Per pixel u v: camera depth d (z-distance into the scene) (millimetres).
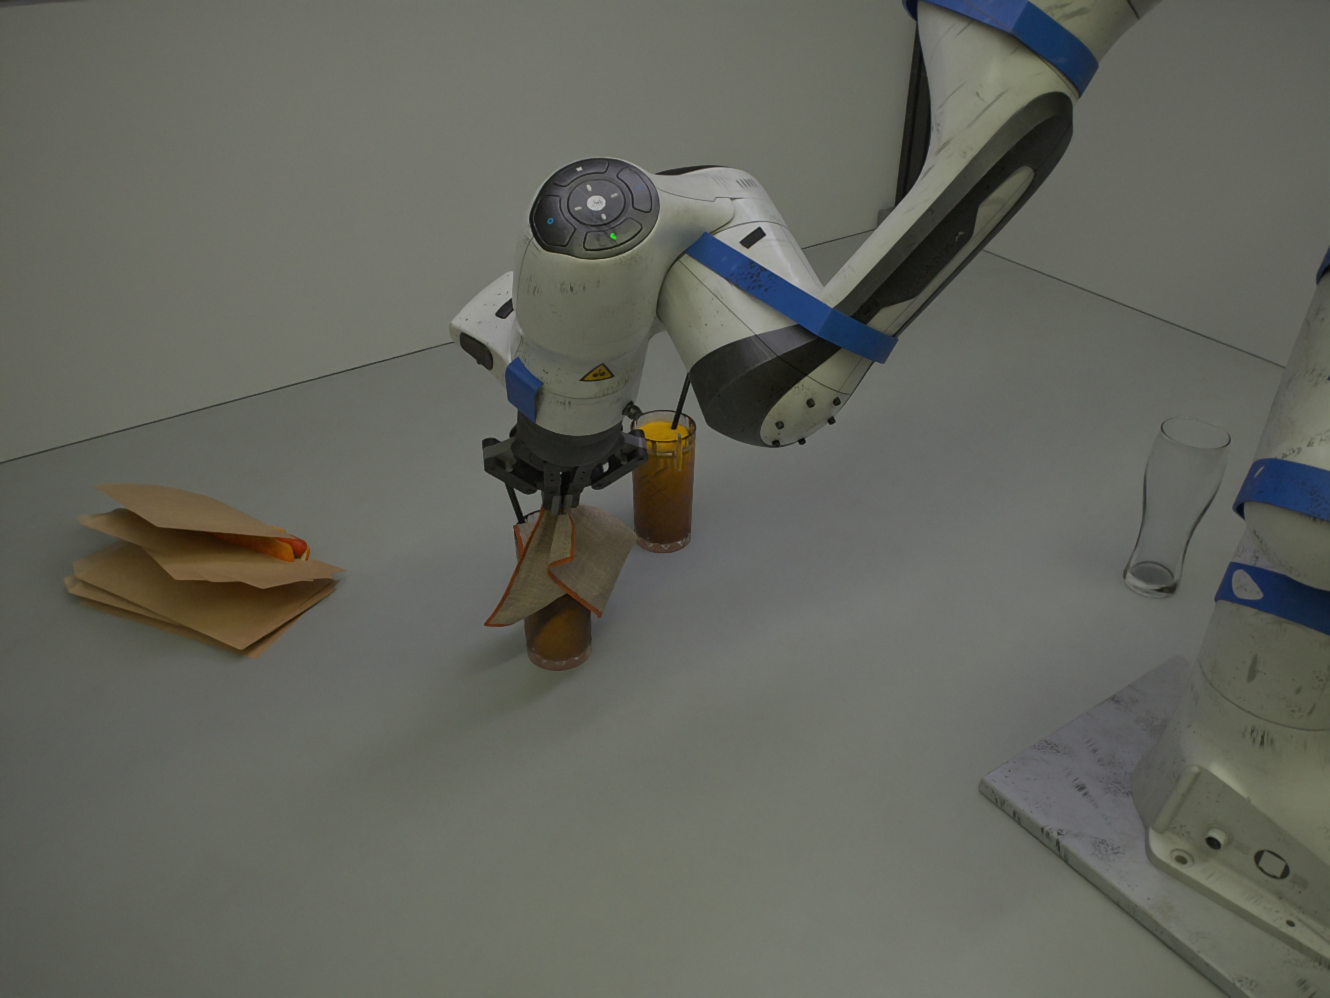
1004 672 1043
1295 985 758
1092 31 564
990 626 1099
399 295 1553
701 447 1386
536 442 778
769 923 816
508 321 741
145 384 1406
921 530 1237
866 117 1906
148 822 891
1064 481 1323
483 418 1445
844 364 633
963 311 1735
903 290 611
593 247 601
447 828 888
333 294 1496
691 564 1182
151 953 793
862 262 608
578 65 1552
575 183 618
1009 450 1382
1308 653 734
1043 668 1048
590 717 992
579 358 666
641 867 857
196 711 996
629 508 1271
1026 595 1140
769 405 632
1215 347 1631
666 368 1567
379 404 1476
